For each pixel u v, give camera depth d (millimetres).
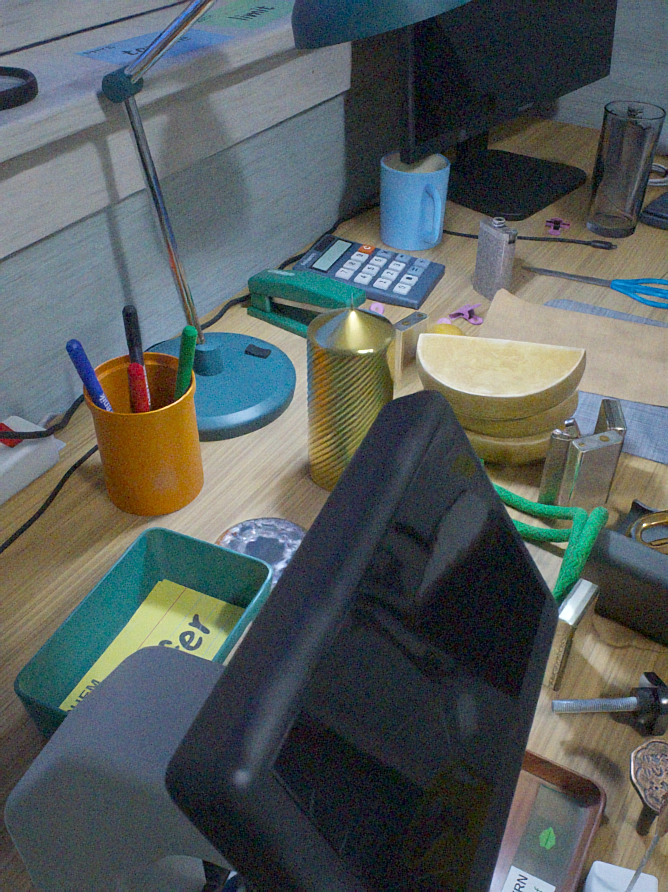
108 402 636
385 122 1154
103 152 720
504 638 194
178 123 787
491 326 888
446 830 159
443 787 161
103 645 559
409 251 1028
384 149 1177
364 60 1028
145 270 838
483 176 1186
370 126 1122
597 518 550
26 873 449
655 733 507
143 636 563
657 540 617
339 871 134
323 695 139
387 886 142
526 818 473
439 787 160
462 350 703
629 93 1361
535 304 920
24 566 623
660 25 1284
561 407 691
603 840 466
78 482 696
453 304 928
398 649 159
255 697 133
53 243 725
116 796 222
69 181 699
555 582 615
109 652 553
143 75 685
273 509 673
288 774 129
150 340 881
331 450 662
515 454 703
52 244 725
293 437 744
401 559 167
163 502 659
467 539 190
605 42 1219
